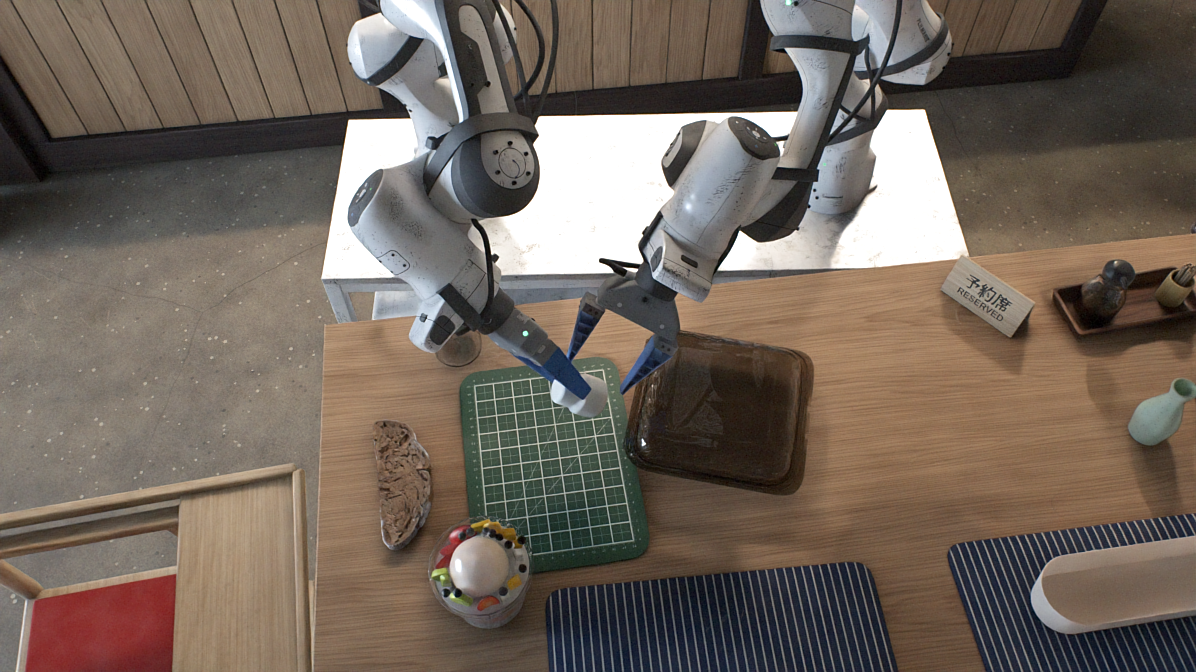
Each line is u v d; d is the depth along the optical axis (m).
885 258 1.697
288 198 2.519
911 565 1.205
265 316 2.307
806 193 1.158
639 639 1.151
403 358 1.378
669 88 2.611
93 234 2.451
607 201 1.773
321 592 1.187
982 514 1.243
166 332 2.282
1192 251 1.486
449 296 1.090
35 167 2.519
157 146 2.547
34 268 2.390
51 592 1.455
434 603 1.179
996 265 1.471
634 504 1.248
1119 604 1.169
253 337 2.273
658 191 1.787
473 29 1.056
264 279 2.370
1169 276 1.394
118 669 1.375
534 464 1.280
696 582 1.190
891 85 2.706
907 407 1.332
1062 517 1.241
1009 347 1.387
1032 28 2.624
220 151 2.588
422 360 1.376
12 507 2.032
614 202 1.772
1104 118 2.681
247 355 2.245
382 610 1.174
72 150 2.522
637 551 1.212
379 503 1.253
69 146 2.510
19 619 1.899
